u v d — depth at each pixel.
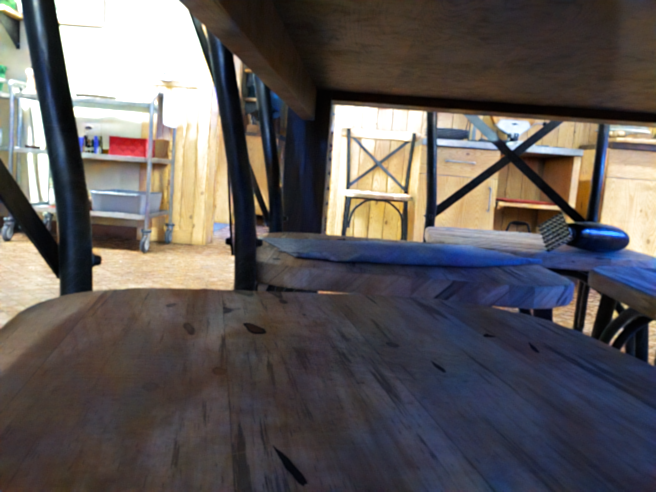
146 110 3.941
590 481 0.248
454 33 0.679
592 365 0.413
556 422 0.307
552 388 0.359
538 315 0.751
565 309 3.042
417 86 1.093
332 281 0.719
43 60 0.497
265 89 1.082
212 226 4.486
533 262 0.915
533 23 0.614
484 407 0.319
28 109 4.279
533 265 0.912
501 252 1.051
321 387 0.329
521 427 0.297
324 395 0.318
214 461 0.239
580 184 4.044
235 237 0.723
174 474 0.227
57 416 0.268
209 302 0.506
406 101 1.242
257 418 0.282
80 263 0.513
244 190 0.711
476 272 0.794
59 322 0.413
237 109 0.698
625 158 3.621
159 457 0.239
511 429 0.294
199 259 3.692
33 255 3.390
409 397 0.325
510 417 0.309
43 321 0.413
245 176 0.710
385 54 0.826
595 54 0.733
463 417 0.304
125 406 0.284
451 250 1.000
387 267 0.775
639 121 1.227
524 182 4.182
